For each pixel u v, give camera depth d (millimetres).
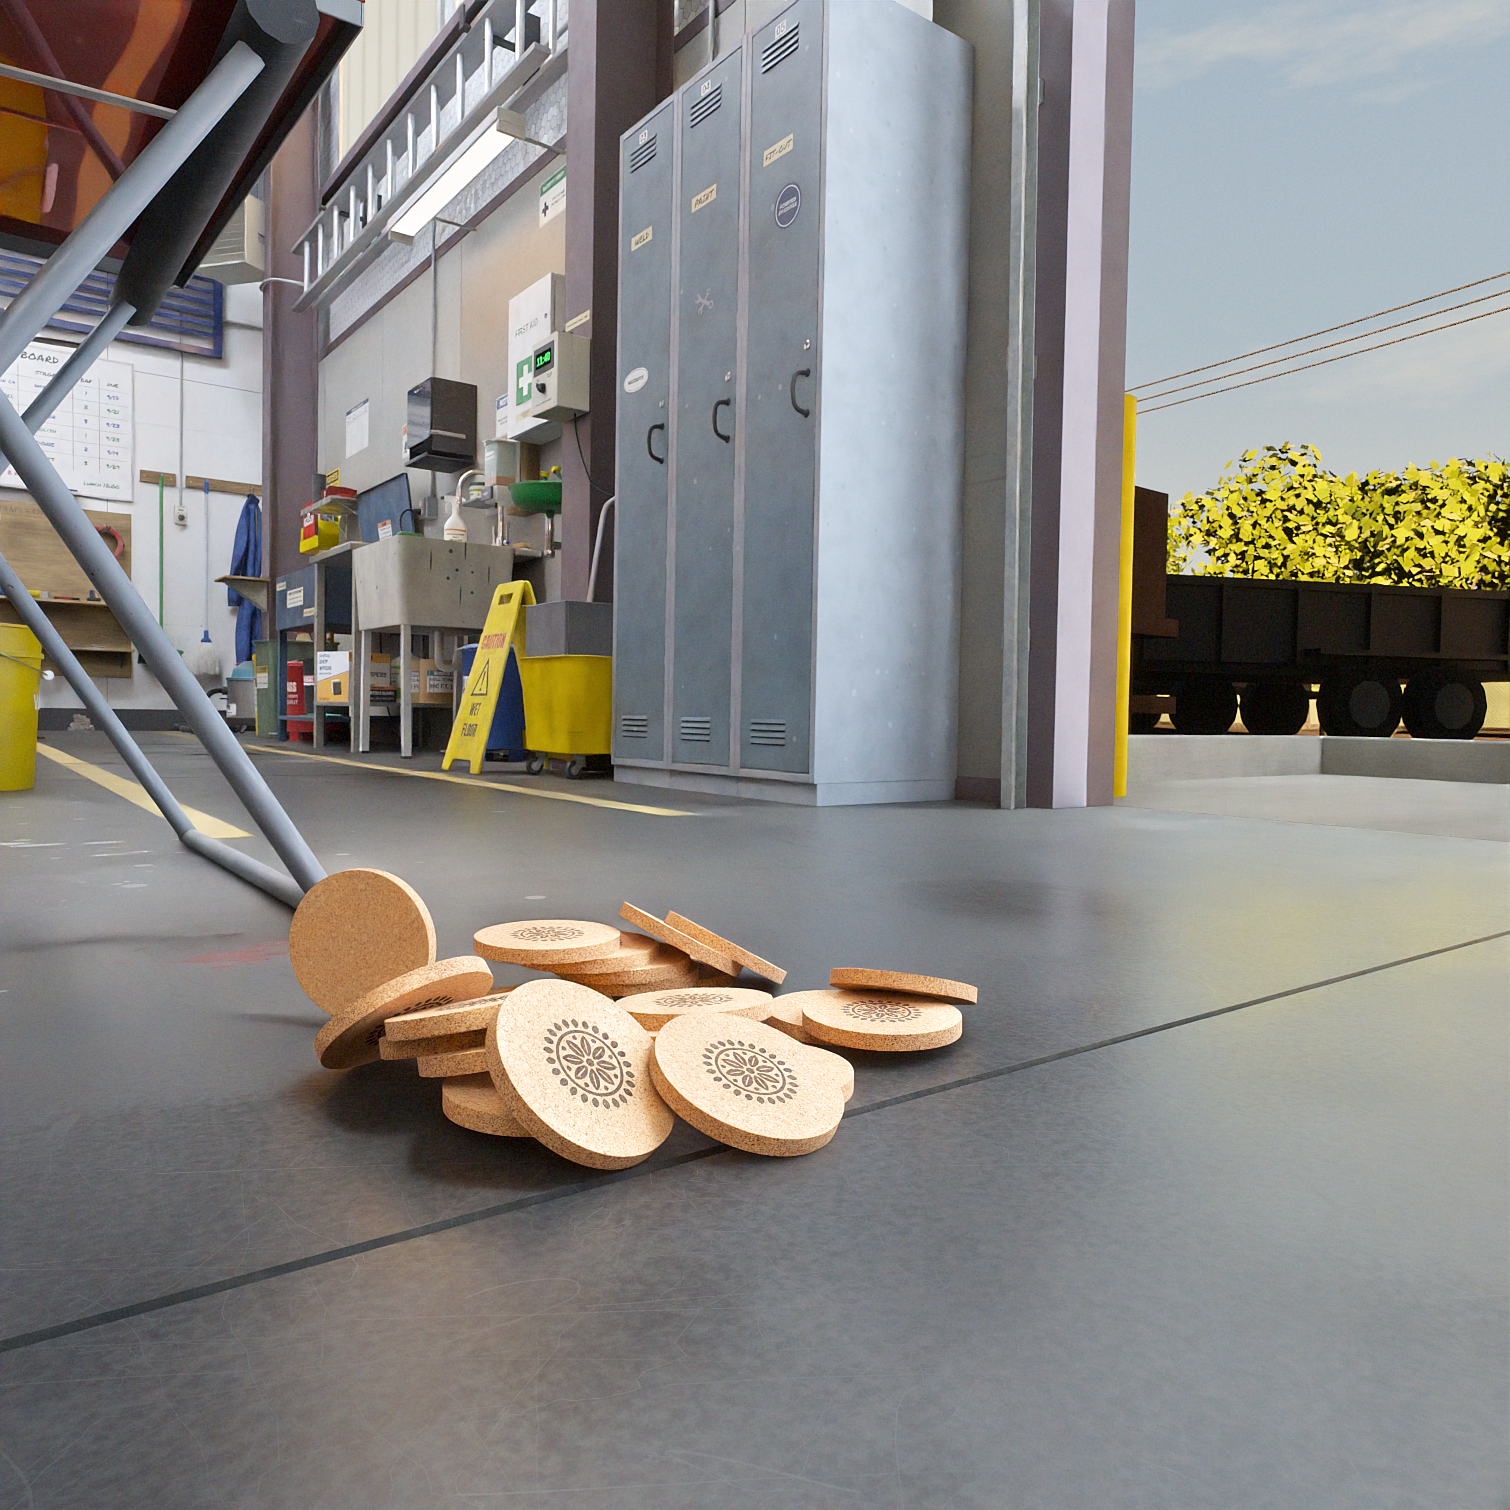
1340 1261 422
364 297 6689
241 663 7346
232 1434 311
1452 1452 312
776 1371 345
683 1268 408
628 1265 409
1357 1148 534
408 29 6053
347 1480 293
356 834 1750
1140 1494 293
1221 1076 638
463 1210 451
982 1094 601
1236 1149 530
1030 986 843
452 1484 292
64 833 1695
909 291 2546
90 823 1838
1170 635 8798
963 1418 324
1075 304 2456
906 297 2541
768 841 1755
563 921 810
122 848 1535
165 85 1084
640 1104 517
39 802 2194
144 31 997
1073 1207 464
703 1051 550
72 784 2673
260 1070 619
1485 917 1180
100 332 1457
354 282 6847
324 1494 288
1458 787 3600
